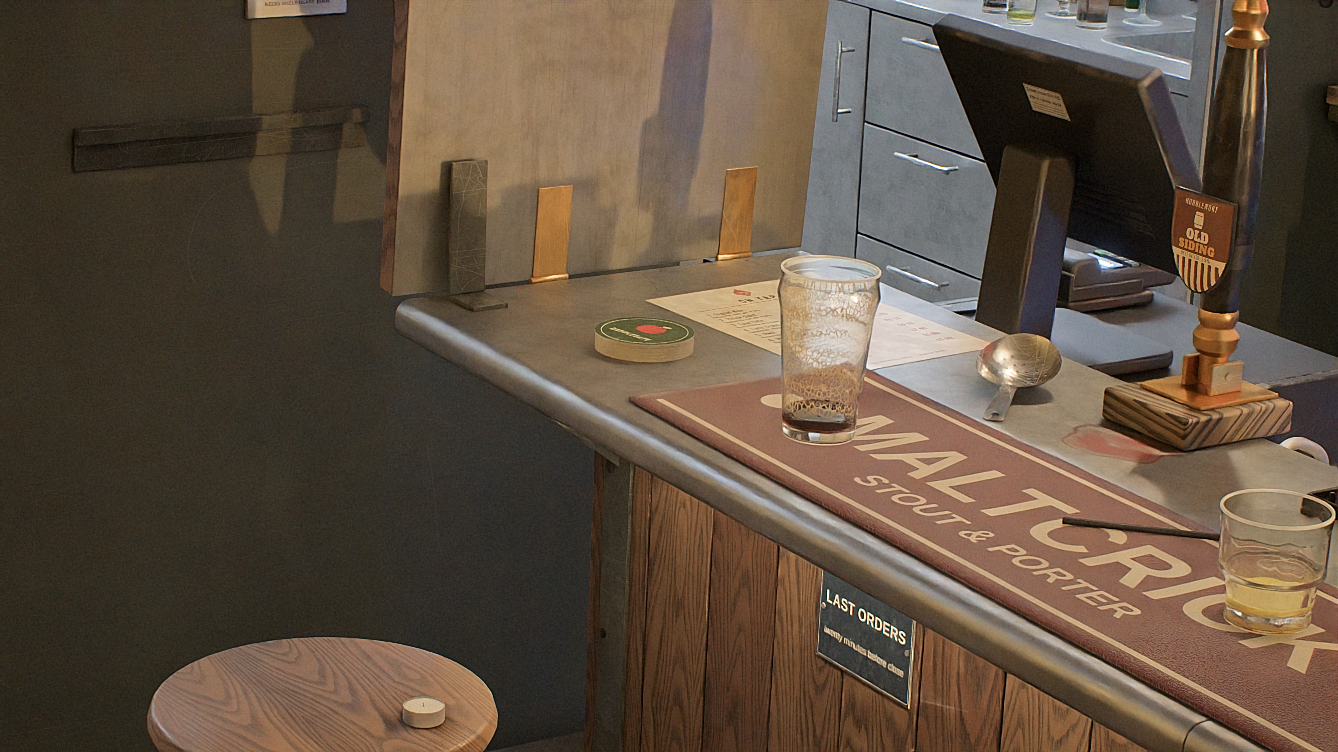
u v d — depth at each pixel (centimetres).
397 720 255.0
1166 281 324.0
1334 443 302.1
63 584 382.8
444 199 281.4
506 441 415.6
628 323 271.0
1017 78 293.4
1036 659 202.4
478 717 256.4
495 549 419.8
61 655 385.5
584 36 283.5
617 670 304.5
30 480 375.9
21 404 372.3
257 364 389.7
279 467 396.0
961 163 554.6
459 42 275.9
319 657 268.1
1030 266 291.8
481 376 268.5
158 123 370.6
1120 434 250.1
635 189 293.6
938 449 242.6
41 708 386.1
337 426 399.3
